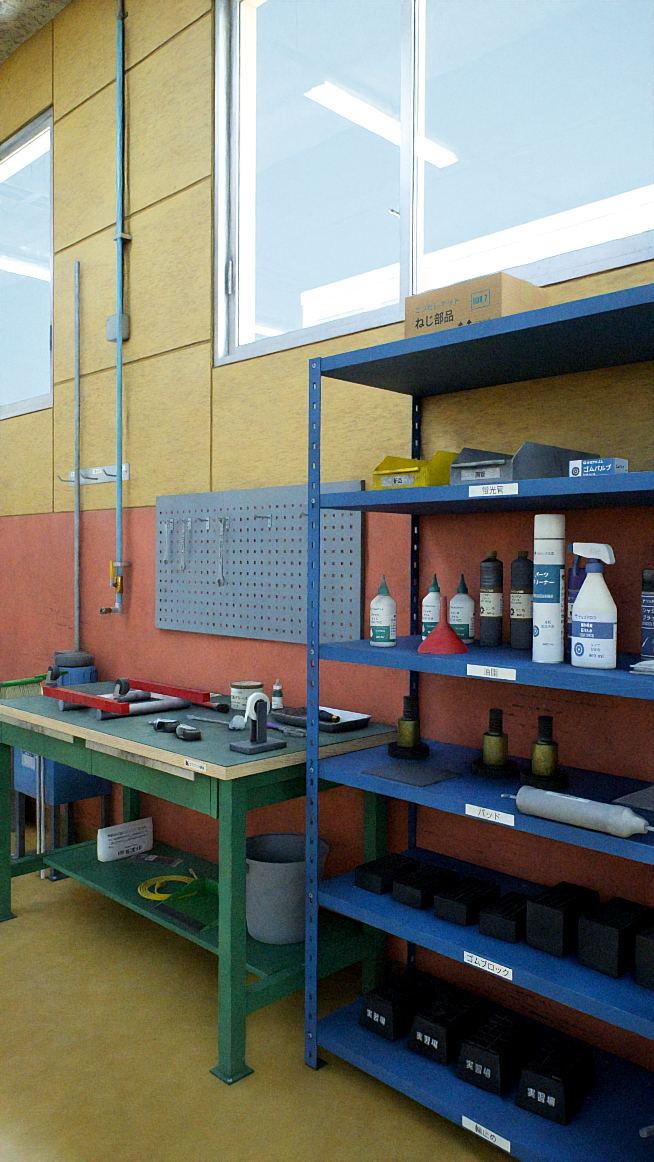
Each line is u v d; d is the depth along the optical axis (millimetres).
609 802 1841
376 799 2508
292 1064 2207
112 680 3672
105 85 3661
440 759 2226
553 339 1816
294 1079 2144
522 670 1745
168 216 3347
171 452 3352
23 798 3698
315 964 2175
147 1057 2234
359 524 2631
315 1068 2180
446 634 2011
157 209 3399
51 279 4055
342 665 2712
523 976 1752
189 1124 1971
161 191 3378
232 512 3062
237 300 3155
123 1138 1922
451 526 2408
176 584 3307
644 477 1560
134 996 2544
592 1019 2124
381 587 2150
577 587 2000
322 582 2747
